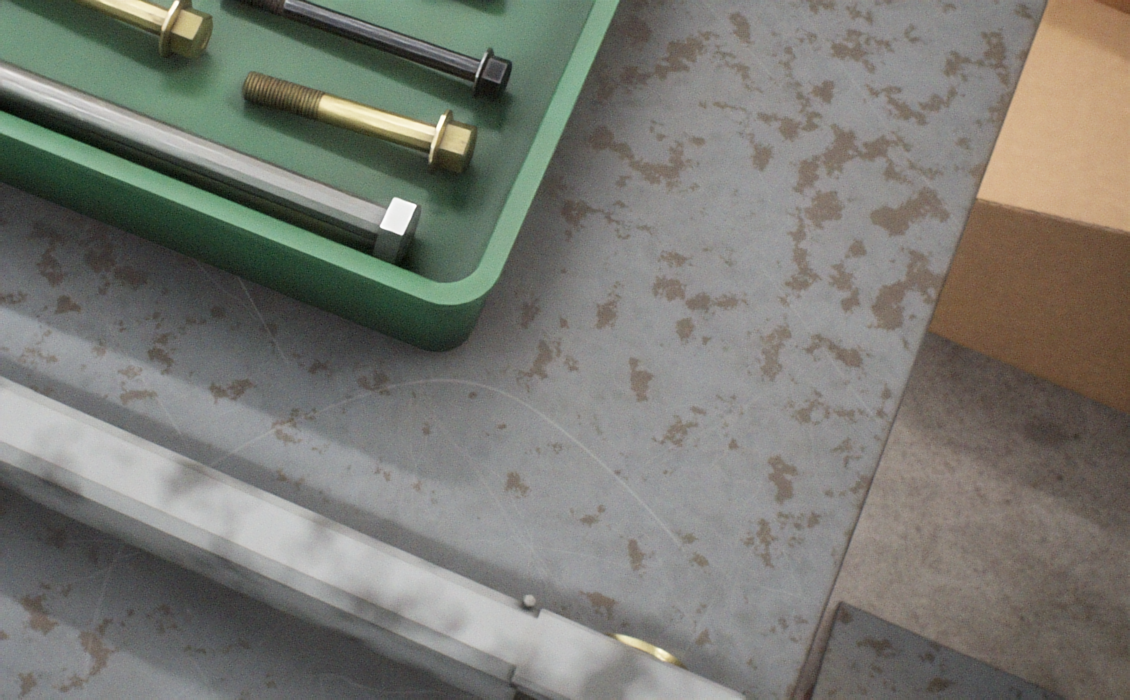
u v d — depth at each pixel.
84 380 0.658
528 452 0.654
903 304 0.682
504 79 0.692
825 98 0.713
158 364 0.661
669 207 0.693
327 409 0.657
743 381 0.667
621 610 0.634
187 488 0.598
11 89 0.683
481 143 0.696
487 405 0.660
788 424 0.662
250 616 0.628
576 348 0.670
